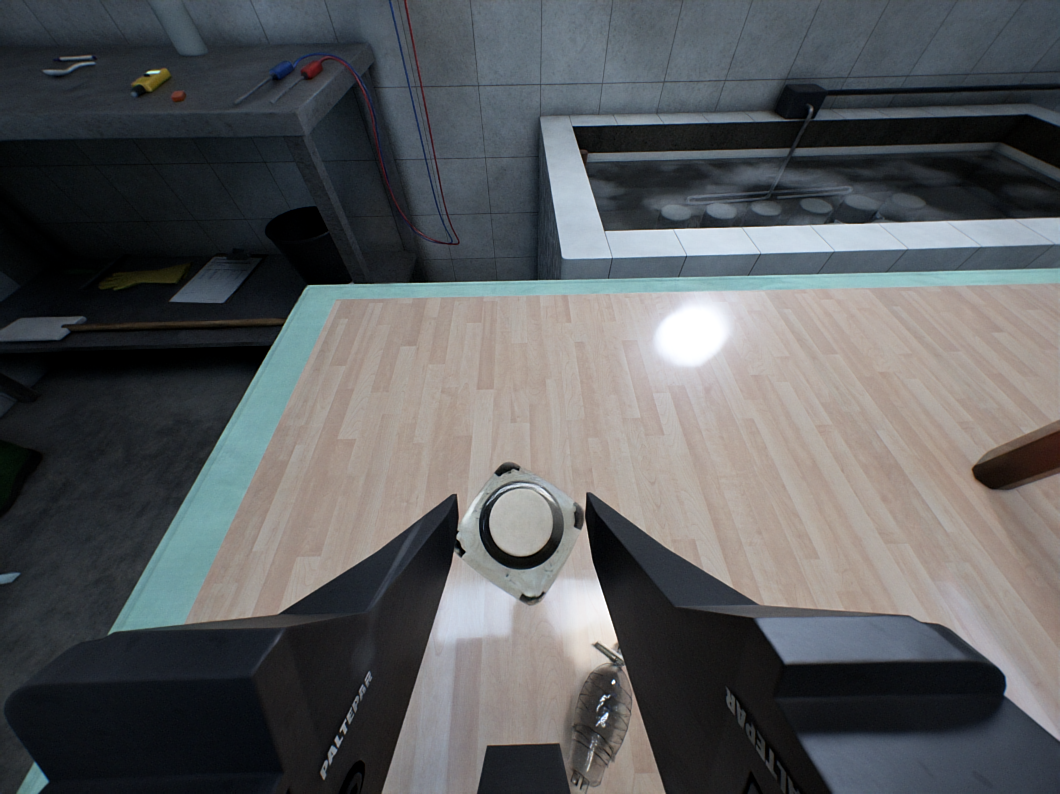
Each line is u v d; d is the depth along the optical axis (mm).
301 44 1024
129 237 1475
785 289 583
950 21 1050
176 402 1388
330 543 351
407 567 80
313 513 368
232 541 352
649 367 484
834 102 1195
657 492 379
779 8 1014
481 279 1701
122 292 1364
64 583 1014
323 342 516
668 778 71
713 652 55
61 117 671
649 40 1055
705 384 466
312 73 803
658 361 490
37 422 1337
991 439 415
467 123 1201
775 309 553
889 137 1197
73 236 1464
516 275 1690
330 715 55
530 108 1175
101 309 1305
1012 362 485
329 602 67
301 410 445
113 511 1135
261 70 855
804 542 348
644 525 359
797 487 382
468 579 331
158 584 331
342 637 57
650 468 396
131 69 863
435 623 310
